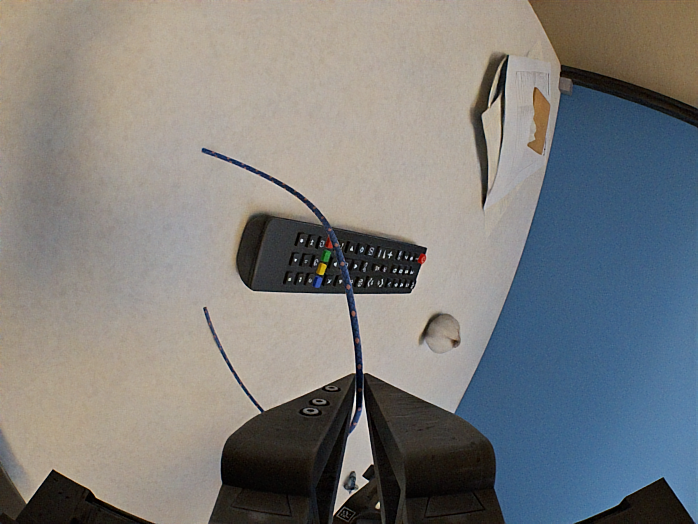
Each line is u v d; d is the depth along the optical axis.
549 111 0.555
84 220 0.140
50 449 0.138
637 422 0.477
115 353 0.174
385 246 0.298
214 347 0.232
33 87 0.092
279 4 0.171
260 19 0.168
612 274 0.551
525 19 0.397
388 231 0.329
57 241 0.130
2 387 0.109
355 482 0.521
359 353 0.126
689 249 0.430
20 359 0.120
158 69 0.141
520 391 0.671
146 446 0.206
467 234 0.453
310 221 0.258
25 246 0.115
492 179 0.422
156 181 0.166
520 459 0.650
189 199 0.185
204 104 0.170
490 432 0.709
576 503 0.531
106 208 0.149
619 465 0.483
